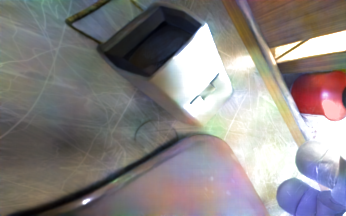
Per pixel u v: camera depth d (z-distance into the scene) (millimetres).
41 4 288
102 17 304
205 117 333
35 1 287
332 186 144
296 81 538
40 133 297
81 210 323
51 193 311
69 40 295
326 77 476
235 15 388
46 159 303
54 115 299
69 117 303
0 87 285
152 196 370
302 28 341
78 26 297
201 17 359
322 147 147
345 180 135
